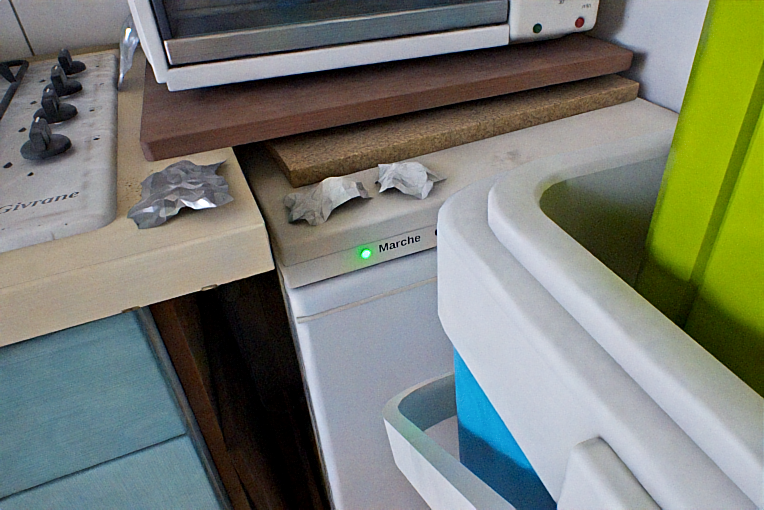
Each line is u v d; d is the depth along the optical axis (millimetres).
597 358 119
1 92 645
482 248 156
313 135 528
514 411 149
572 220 187
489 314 149
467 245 160
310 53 518
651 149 184
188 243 355
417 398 287
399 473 631
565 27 562
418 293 487
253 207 387
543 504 156
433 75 546
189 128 469
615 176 183
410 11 519
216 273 374
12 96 585
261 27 500
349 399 528
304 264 428
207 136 466
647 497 97
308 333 463
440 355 545
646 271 155
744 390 100
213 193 376
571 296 129
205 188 383
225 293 1042
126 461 460
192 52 491
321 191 440
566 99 561
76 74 673
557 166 178
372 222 430
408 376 544
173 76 500
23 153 446
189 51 490
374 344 500
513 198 163
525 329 132
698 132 125
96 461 447
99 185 413
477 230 164
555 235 145
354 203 452
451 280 171
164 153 462
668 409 106
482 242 159
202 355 574
